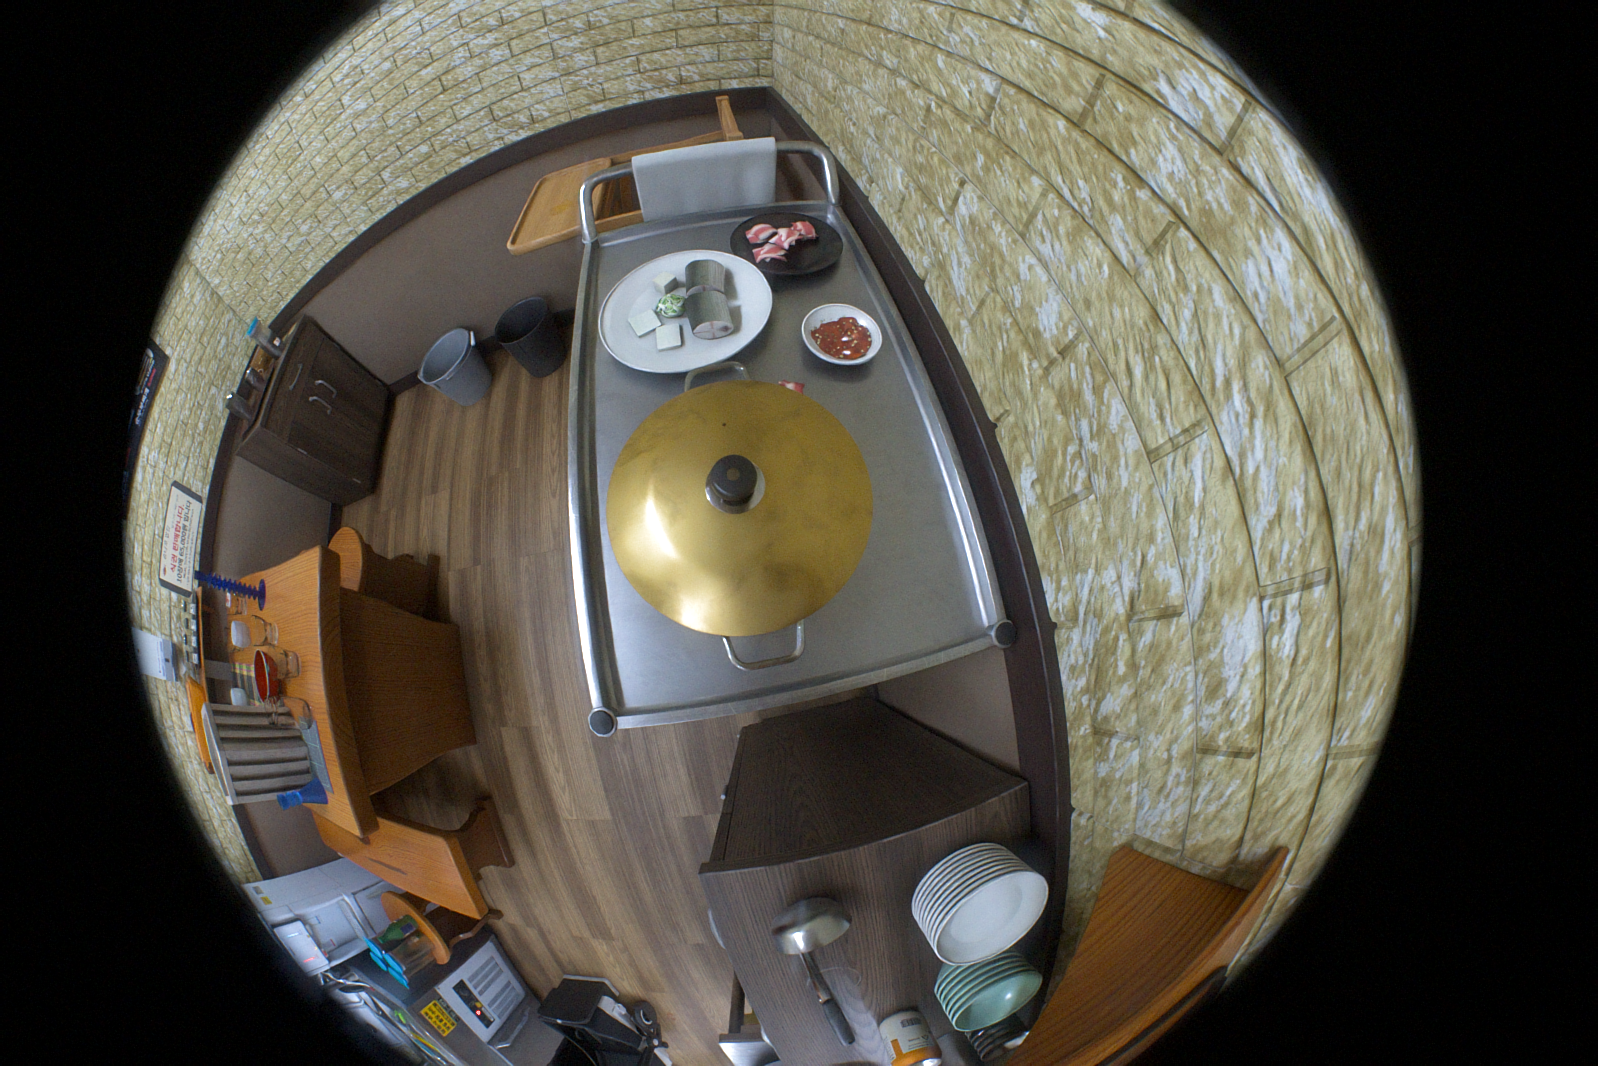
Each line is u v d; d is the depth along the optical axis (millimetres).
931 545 416
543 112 611
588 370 467
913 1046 152
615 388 460
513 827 983
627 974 805
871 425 452
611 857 985
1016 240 271
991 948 206
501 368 1472
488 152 654
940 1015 224
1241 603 126
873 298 507
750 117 829
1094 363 236
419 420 1406
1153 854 150
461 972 436
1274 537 99
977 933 223
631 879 964
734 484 308
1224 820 90
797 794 518
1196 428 158
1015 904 231
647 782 1075
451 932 578
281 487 841
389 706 716
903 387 467
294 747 331
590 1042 487
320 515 1114
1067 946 201
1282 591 93
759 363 471
